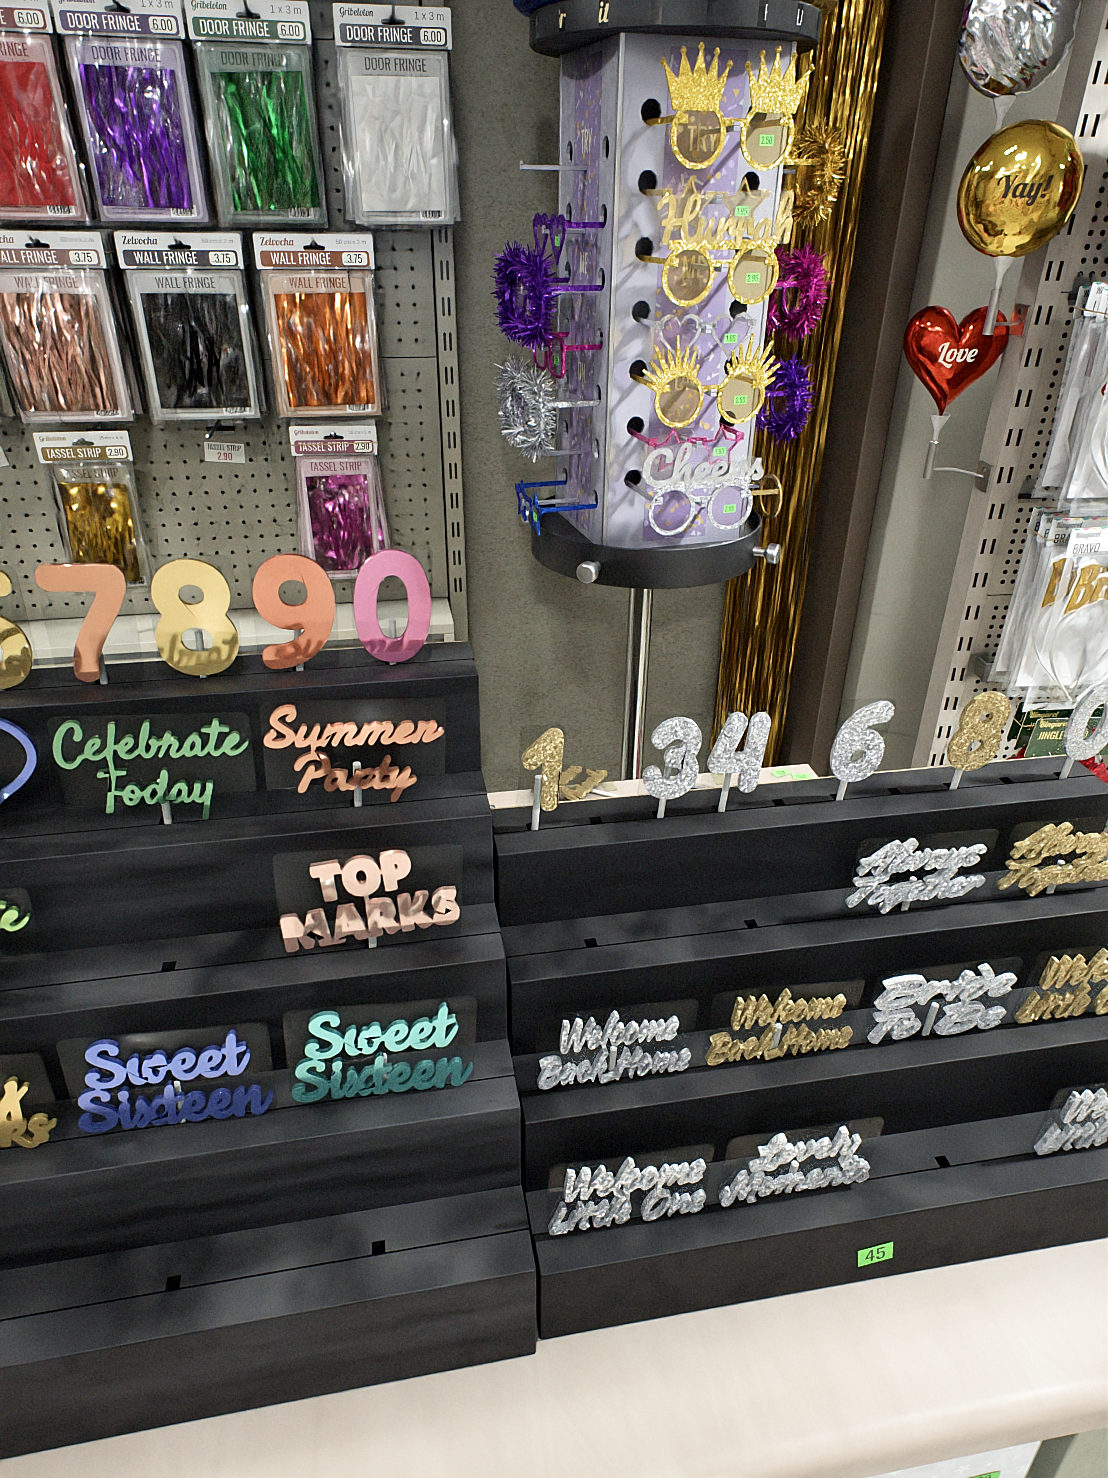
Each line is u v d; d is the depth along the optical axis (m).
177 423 1.512
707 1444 0.522
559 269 1.338
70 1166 0.501
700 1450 0.519
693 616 1.927
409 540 1.667
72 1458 0.515
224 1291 0.511
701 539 1.368
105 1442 0.521
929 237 1.500
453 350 1.530
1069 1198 0.597
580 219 1.238
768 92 1.051
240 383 1.389
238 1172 0.519
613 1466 0.513
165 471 1.542
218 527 1.598
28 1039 0.513
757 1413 0.535
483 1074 0.554
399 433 1.579
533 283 1.168
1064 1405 0.545
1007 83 1.157
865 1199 0.580
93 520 1.437
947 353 1.292
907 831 0.633
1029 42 1.134
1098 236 1.195
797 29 1.061
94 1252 0.527
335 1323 0.512
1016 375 1.270
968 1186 0.588
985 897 0.640
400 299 1.485
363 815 0.557
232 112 1.236
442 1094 0.541
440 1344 0.538
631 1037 0.559
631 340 1.207
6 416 1.465
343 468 1.472
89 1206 0.510
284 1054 0.551
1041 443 1.314
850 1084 0.589
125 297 1.419
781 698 2.059
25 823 0.547
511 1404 0.538
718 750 0.592
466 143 1.473
